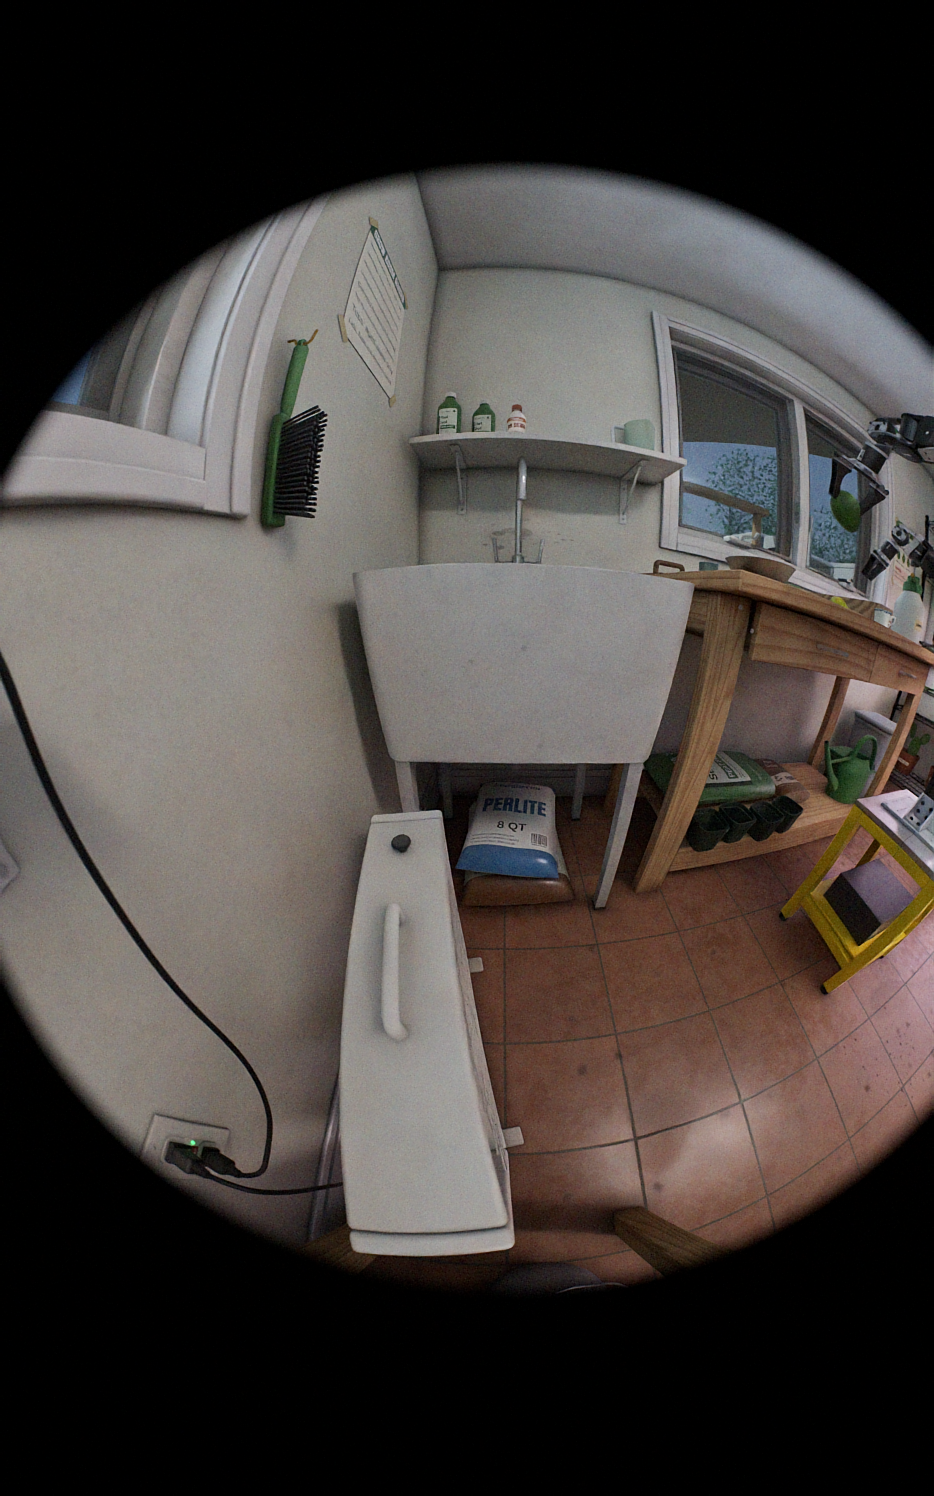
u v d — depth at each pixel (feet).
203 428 0.376
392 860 1.159
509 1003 1.806
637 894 2.744
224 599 0.724
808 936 1.866
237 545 0.720
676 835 2.408
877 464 0.662
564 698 1.627
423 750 1.769
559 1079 1.254
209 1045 0.379
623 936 2.323
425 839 1.287
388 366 1.256
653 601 1.375
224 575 0.699
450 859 3.193
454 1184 0.206
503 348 1.854
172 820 0.545
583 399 2.181
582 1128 0.914
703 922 2.334
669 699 3.753
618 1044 1.452
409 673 1.542
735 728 3.958
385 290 0.702
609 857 2.282
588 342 1.781
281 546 0.959
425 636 1.452
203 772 0.688
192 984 0.440
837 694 3.182
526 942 2.316
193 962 0.479
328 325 0.563
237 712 0.851
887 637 1.324
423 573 1.303
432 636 1.453
